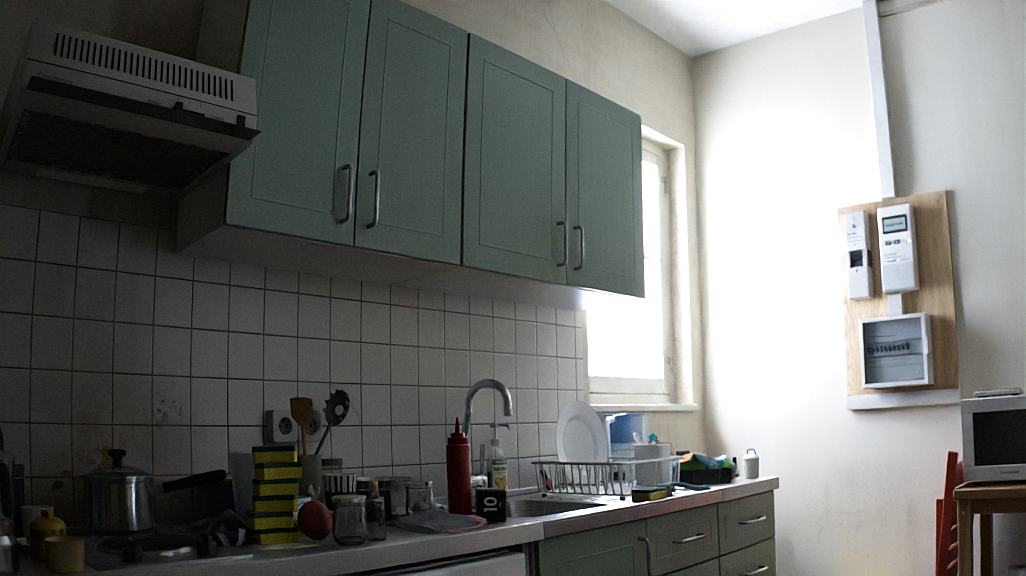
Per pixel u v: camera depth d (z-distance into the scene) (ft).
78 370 4.105
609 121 7.918
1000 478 7.591
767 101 10.867
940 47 9.462
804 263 10.433
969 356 9.125
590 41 9.448
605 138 7.841
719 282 11.162
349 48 5.154
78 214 4.153
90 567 2.892
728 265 11.093
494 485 7.212
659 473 7.583
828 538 10.025
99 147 3.663
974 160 9.180
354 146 5.190
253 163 4.460
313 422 5.740
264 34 4.517
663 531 6.817
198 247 4.719
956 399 9.094
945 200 9.326
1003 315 8.911
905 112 9.712
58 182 4.010
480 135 6.315
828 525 10.037
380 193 5.387
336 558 3.937
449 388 7.150
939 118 9.451
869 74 10.012
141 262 4.576
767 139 10.839
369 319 6.398
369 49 5.316
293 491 4.197
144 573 2.945
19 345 3.720
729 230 11.113
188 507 4.777
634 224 8.177
